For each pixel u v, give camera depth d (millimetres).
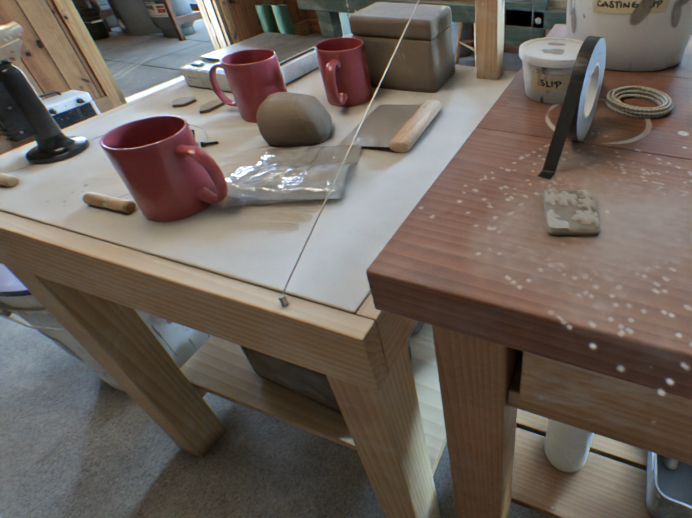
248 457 980
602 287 292
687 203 369
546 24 941
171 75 2968
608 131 476
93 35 3637
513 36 979
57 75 2164
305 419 854
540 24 945
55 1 2093
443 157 606
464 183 395
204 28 3949
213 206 516
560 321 270
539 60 498
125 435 1021
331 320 383
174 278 425
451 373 411
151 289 451
